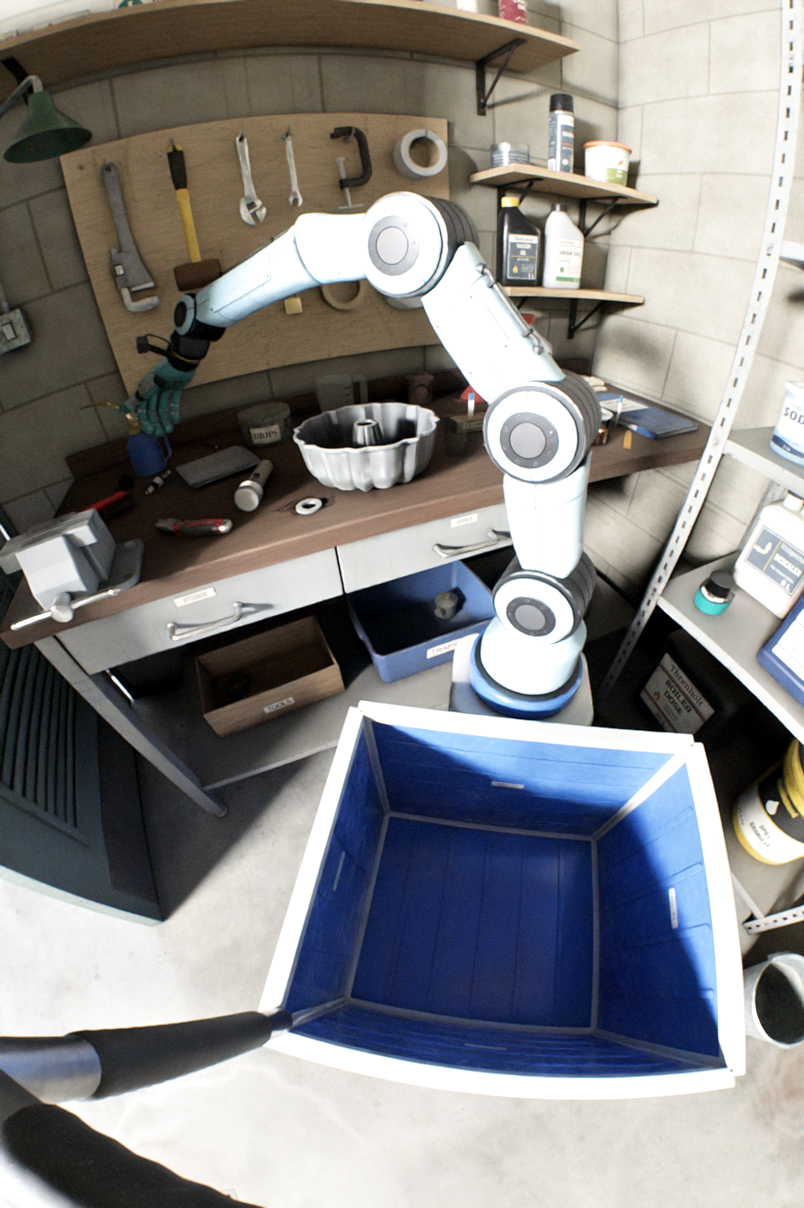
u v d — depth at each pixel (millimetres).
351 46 484
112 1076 115
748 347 521
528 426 396
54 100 365
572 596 516
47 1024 693
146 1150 505
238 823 1163
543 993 673
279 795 1226
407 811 966
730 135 513
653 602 940
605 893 768
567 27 497
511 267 888
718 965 358
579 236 858
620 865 730
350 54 501
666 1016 419
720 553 1108
